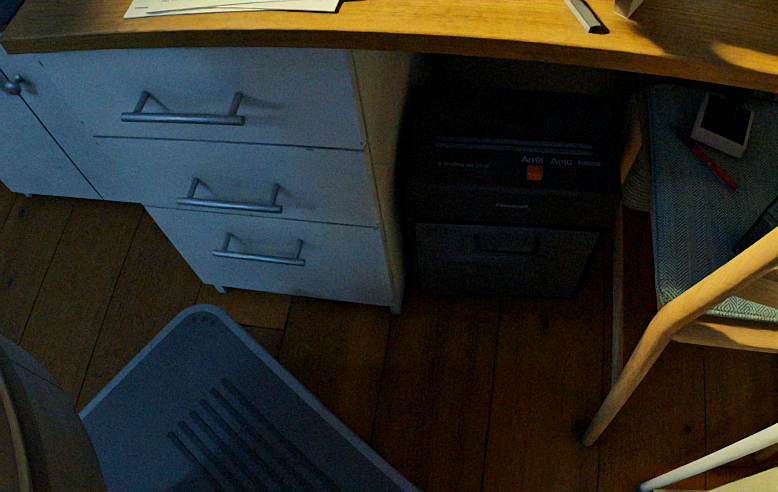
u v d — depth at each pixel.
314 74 0.585
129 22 0.535
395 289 1.061
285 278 1.050
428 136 0.901
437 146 0.887
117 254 1.285
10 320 1.225
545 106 0.913
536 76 1.308
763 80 0.454
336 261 0.956
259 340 1.161
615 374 0.875
